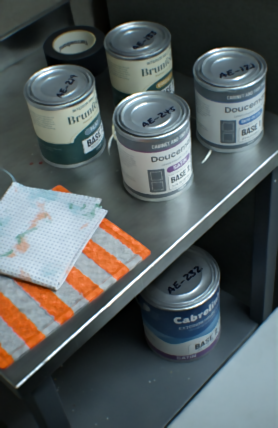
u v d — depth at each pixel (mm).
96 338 1410
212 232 1525
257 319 1384
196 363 1343
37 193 951
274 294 1497
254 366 605
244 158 982
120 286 837
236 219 1421
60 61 1142
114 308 834
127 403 1296
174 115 881
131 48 1008
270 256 1226
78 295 829
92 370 1357
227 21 1085
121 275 845
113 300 824
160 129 863
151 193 925
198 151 1004
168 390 1307
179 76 1148
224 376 601
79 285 840
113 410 1289
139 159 881
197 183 955
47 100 935
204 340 1310
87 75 963
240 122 951
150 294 1236
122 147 889
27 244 884
